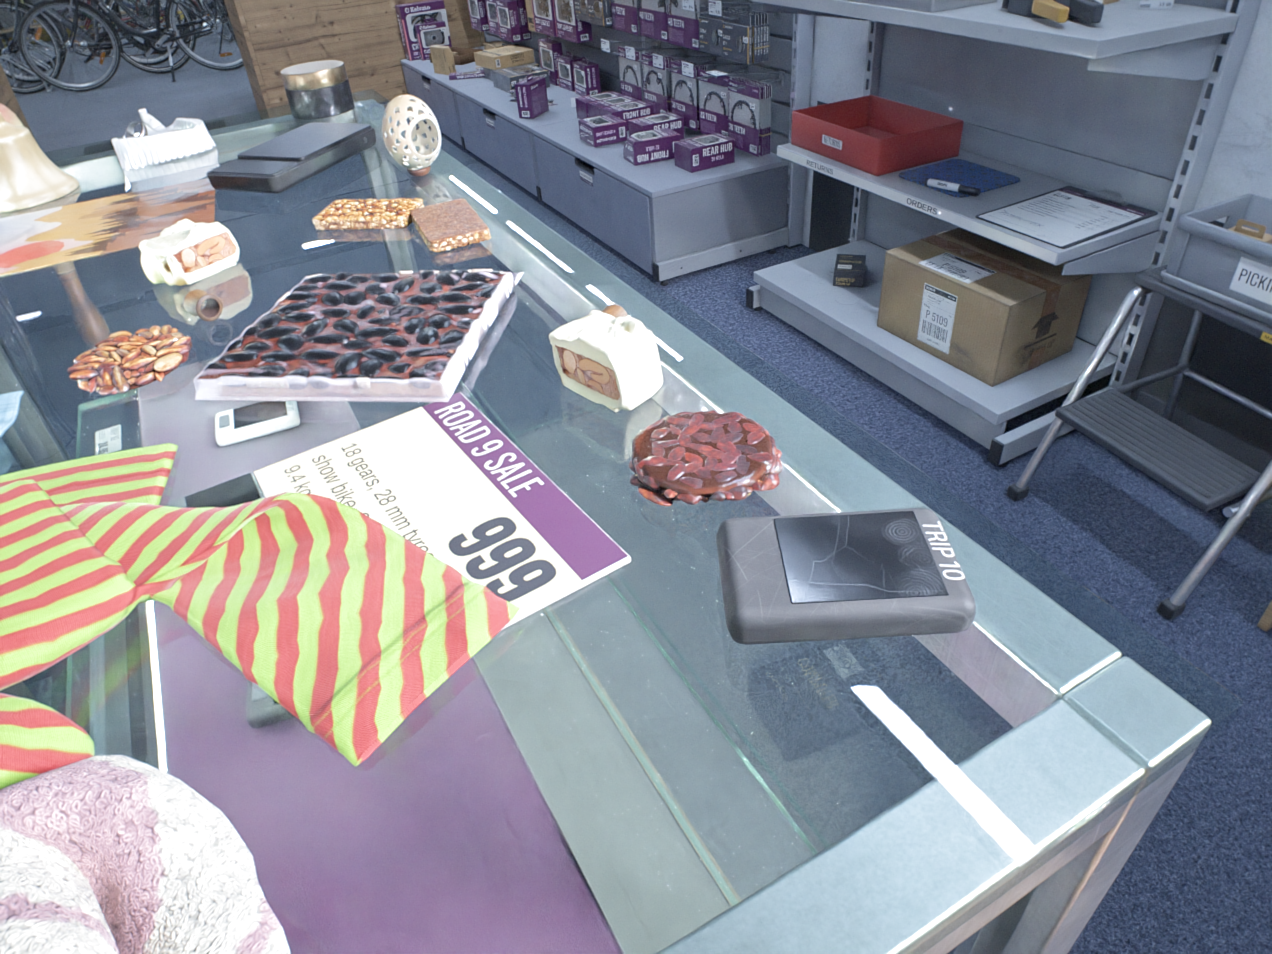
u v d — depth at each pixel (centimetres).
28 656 24.0
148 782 17.5
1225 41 151.2
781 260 285.4
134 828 16.7
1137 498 174.9
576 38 346.2
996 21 148.2
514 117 342.3
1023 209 178.0
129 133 79.4
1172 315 183.0
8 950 14.0
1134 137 173.5
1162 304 184.3
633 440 32.3
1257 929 104.8
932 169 202.4
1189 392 185.6
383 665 24.3
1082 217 172.7
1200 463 144.9
